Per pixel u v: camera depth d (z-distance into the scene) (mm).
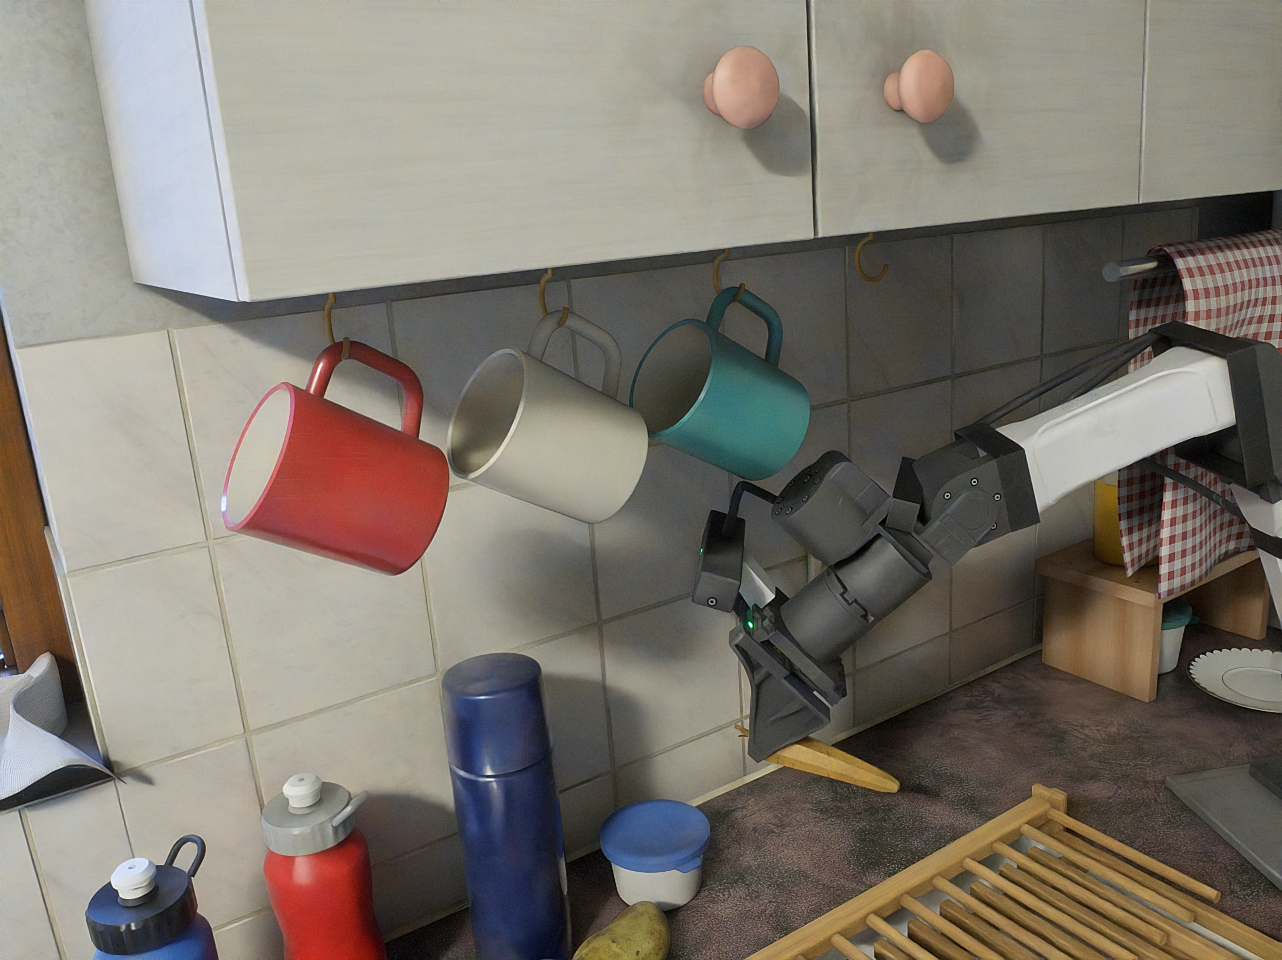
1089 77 659
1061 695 1172
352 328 752
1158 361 773
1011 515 747
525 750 753
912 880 762
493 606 858
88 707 719
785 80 529
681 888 864
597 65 470
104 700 705
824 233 561
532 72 453
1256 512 799
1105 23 659
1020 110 629
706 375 723
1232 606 1283
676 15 487
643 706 965
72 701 832
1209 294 847
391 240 433
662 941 786
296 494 511
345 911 713
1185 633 1298
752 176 528
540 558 875
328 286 422
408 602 816
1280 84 787
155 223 549
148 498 697
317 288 420
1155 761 1027
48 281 641
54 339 649
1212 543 939
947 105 556
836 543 748
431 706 844
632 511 917
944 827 952
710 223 519
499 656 795
